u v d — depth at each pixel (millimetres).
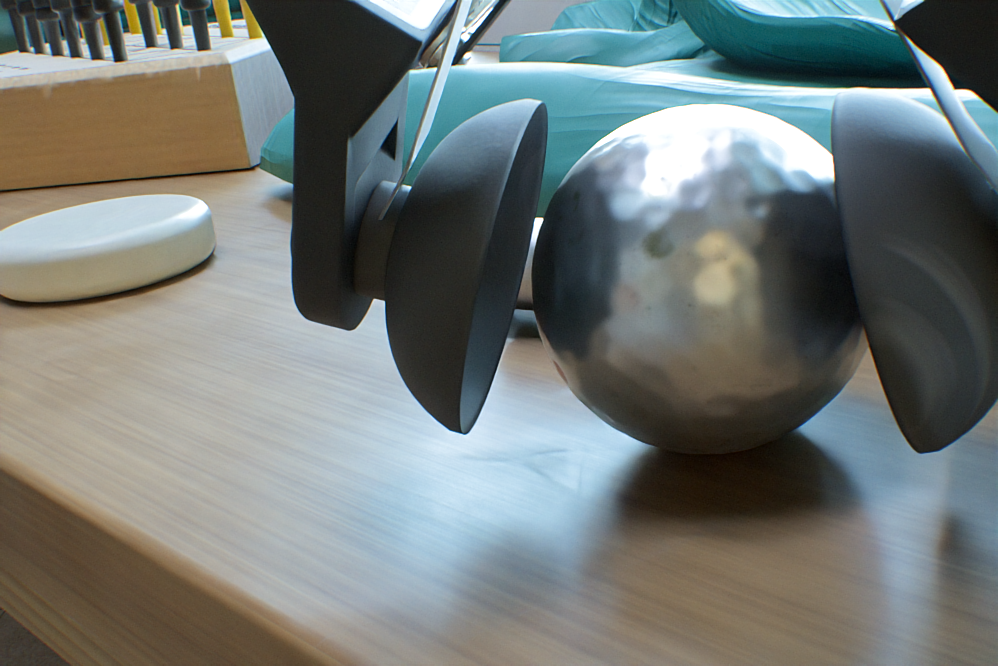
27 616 356
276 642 139
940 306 125
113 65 408
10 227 300
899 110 133
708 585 134
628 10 555
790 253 142
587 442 173
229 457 184
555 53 484
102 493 178
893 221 124
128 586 169
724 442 153
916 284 124
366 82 131
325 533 157
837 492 150
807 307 143
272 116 425
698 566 138
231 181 393
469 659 127
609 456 168
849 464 157
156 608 164
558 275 151
